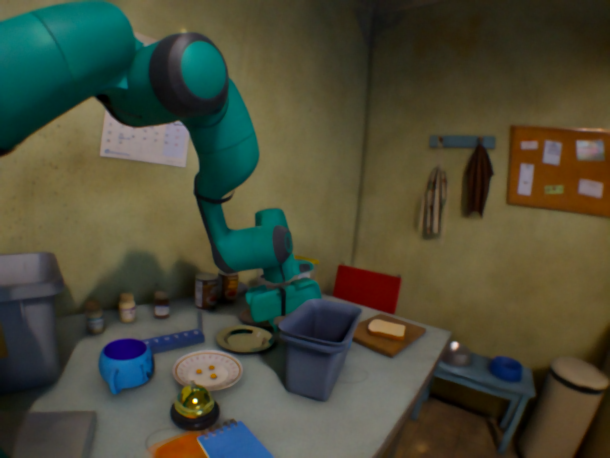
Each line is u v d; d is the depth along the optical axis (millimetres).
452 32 1375
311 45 1283
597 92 907
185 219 940
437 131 1524
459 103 1417
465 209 1451
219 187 462
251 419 403
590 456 754
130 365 404
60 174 594
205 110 298
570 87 996
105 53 208
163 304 723
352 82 1638
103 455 265
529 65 1120
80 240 667
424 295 1628
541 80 1092
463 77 1379
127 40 226
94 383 399
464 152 1430
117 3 581
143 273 841
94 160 662
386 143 1750
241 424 373
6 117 151
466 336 1454
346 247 1867
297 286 714
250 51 1008
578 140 1006
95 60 202
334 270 1790
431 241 1593
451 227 1510
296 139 1322
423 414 1389
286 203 1341
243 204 1138
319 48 1336
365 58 1727
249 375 531
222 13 864
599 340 963
